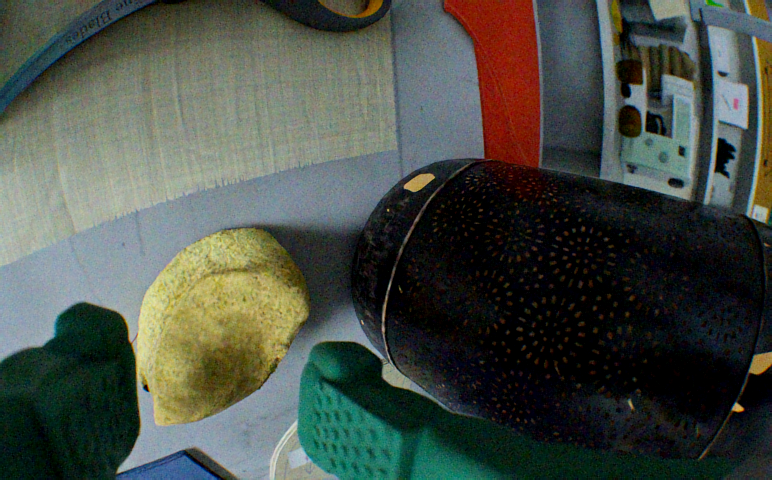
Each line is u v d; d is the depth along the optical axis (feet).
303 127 0.417
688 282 0.166
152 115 0.271
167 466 0.327
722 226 0.173
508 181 0.375
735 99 1.526
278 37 0.349
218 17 0.283
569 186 0.324
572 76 4.033
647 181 3.080
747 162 1.741
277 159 0.405
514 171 0.400
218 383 0.280
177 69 0.274
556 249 0.268
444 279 0.339
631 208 0.252
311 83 0.405
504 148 0.783
